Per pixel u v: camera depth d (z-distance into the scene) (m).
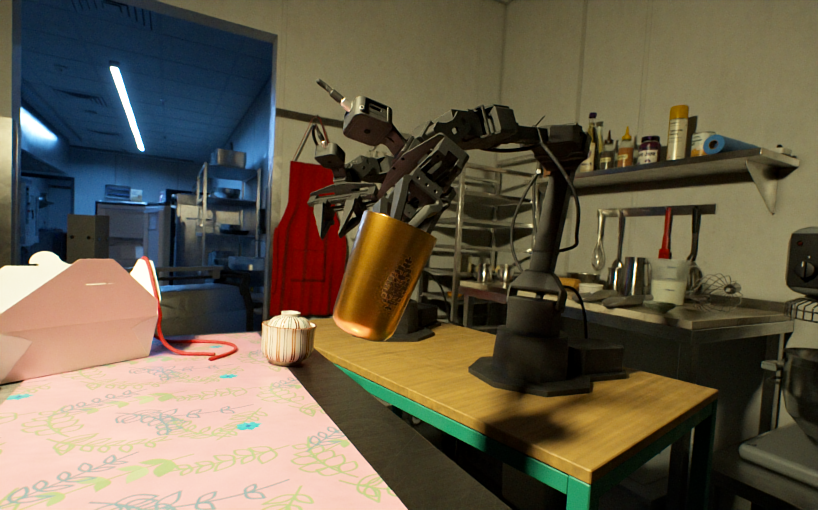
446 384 0.704
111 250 4.391
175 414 0.459
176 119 6.255
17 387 0.513
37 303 0.524
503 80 2.848
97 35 3.634
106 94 5.240
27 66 4.442
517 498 1.816
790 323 1.485
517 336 0.725
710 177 1.744
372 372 0.747
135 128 6.687
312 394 0.543
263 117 4.658
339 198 0.856
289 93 2.202
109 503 0.306
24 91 5.098
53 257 0.659
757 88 1.610
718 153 1.466
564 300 0.744
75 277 0.548
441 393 0.660
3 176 1.690
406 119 2.541
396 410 1.394
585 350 0.770
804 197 1.484
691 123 1.812
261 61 3.990
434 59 2.605
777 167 1.523
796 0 1.515
